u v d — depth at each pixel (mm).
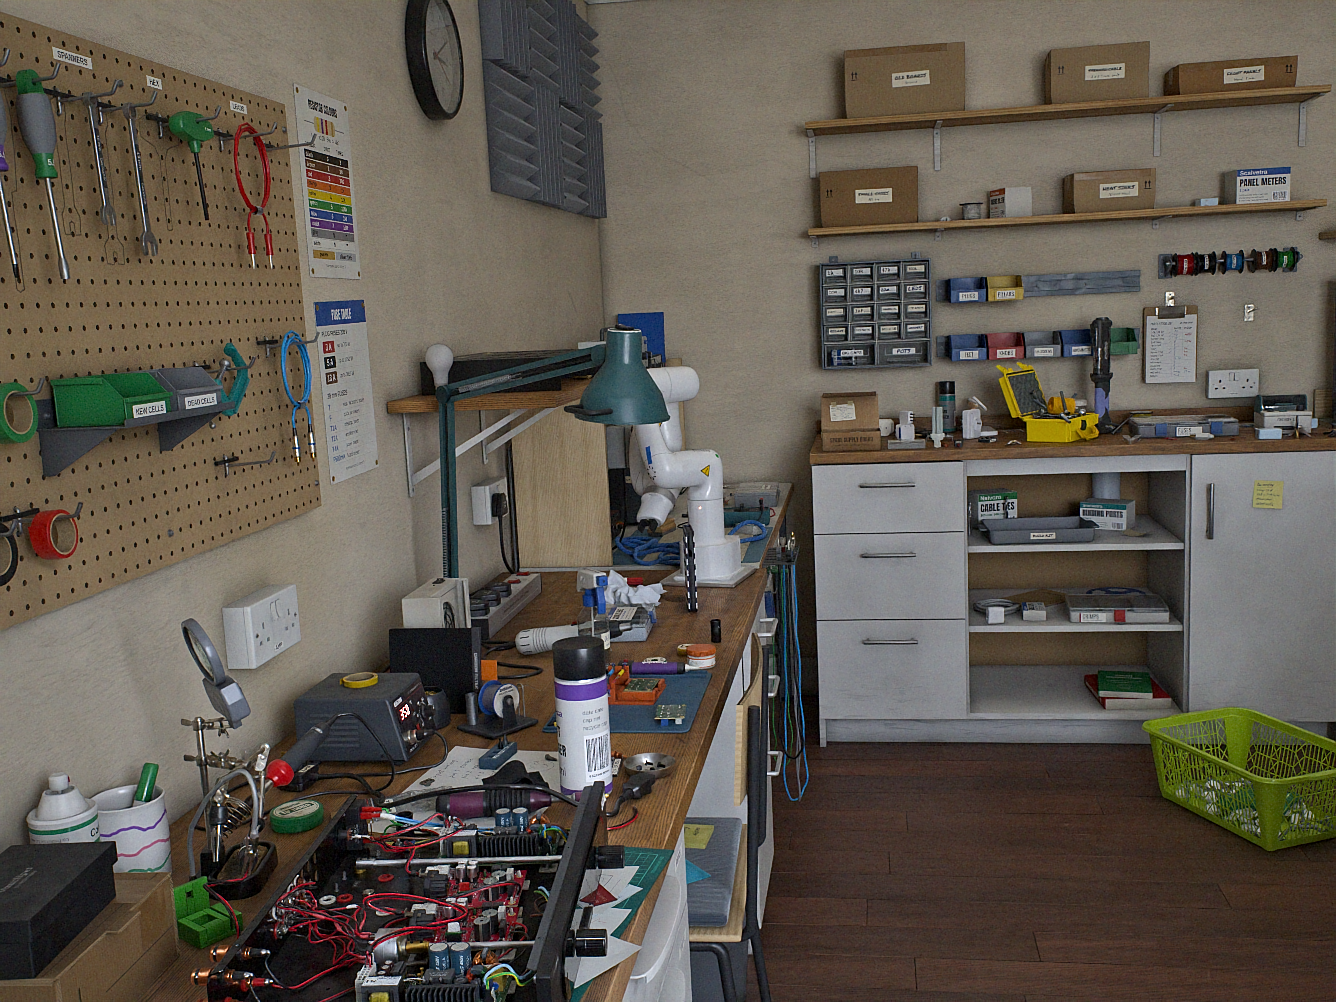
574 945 1171
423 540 2567
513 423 3073
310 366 1906
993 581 4291
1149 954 2653
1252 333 4080
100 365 1470
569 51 3762
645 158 4266
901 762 3785
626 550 3201
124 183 1527
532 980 1097
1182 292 4090
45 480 1369
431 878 1302
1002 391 4218
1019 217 3925
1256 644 3689
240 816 1499
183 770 1668
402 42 2520
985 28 4052
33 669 1378
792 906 2926
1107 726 3858
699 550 2840
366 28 2339
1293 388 4088
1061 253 4124
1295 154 3981
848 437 3807
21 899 1108
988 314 4186
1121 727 3852
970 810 3416
